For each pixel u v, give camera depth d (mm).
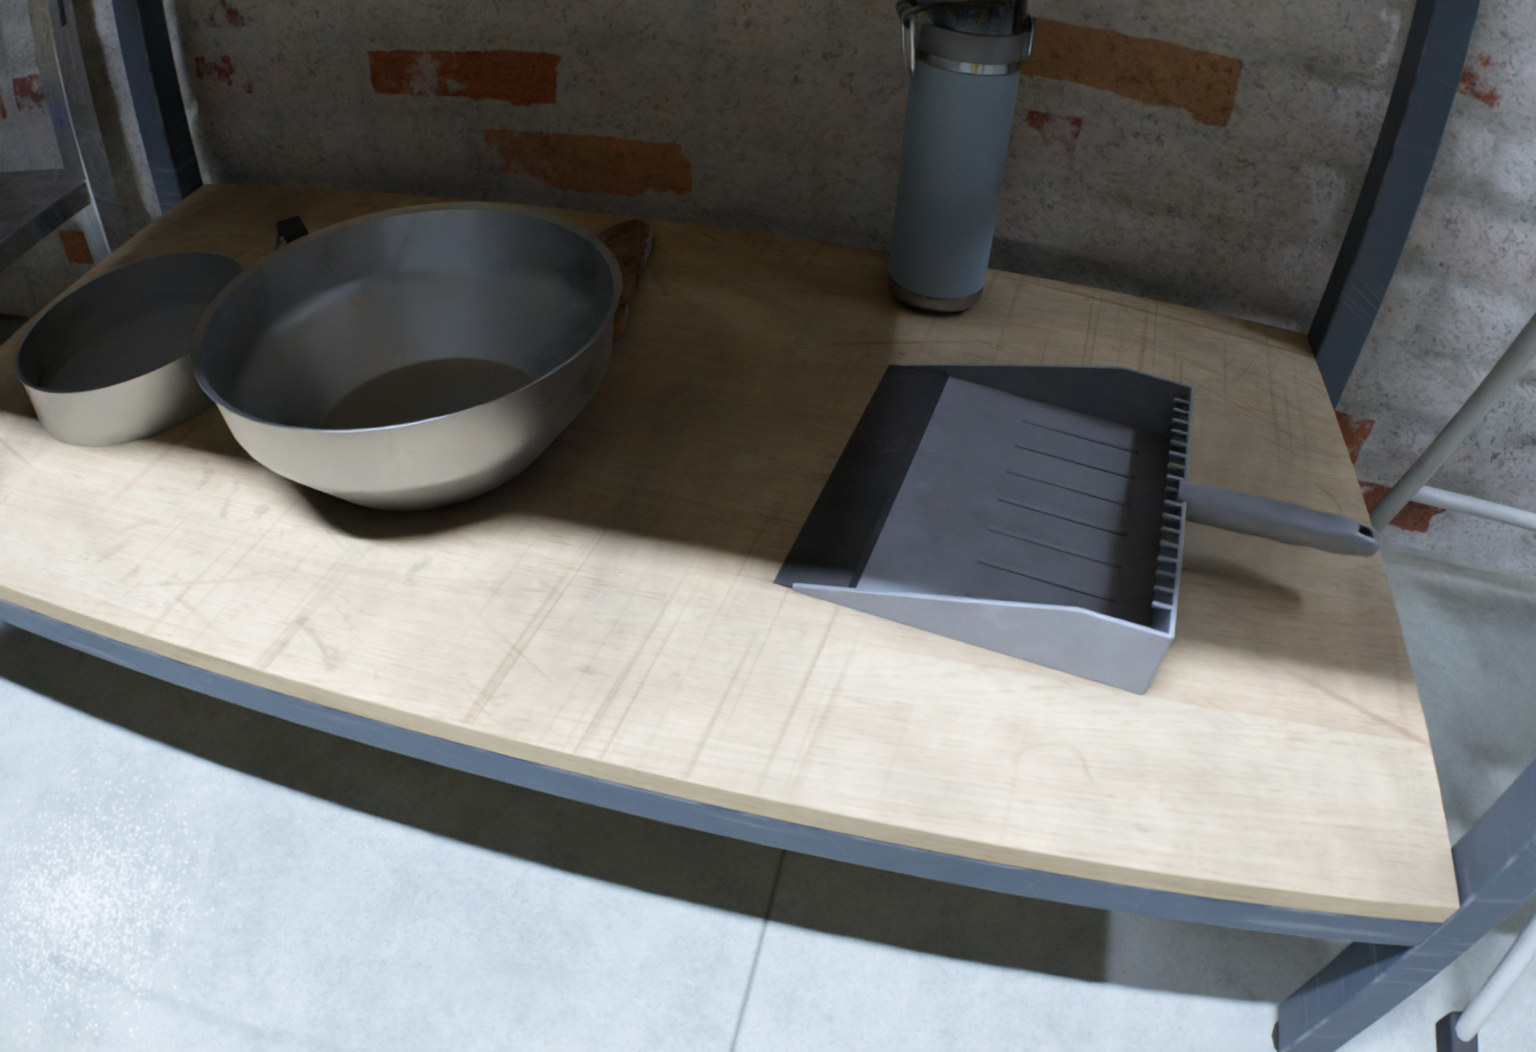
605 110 854
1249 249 805
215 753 723
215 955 602
